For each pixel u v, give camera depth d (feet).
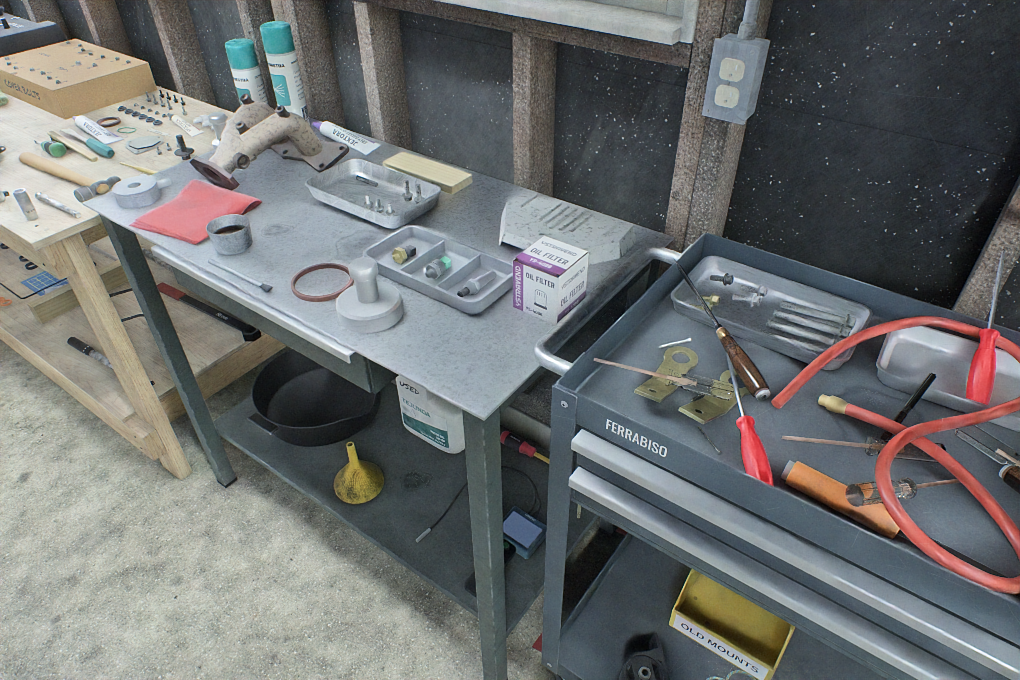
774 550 2.494
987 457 2.745
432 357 3.200
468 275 3.702
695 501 2.632
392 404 6.030
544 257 3.312
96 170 5.207
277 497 6.076
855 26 3.219
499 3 3.847
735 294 3.541
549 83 4.295
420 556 4.856
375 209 4.146
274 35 4.800
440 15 4.255
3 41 6.557
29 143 5.604
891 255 3.675
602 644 4.555
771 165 3.803
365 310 3.327
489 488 3.333
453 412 5.310
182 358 5.261
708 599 4.782
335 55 5.431
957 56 3.048
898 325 3.178
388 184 4.460
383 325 3.345
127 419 5.873
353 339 3.307
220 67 6.443
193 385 5.441
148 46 7.013
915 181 3.415
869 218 3.642
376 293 3.367
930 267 3.587
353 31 5.176
